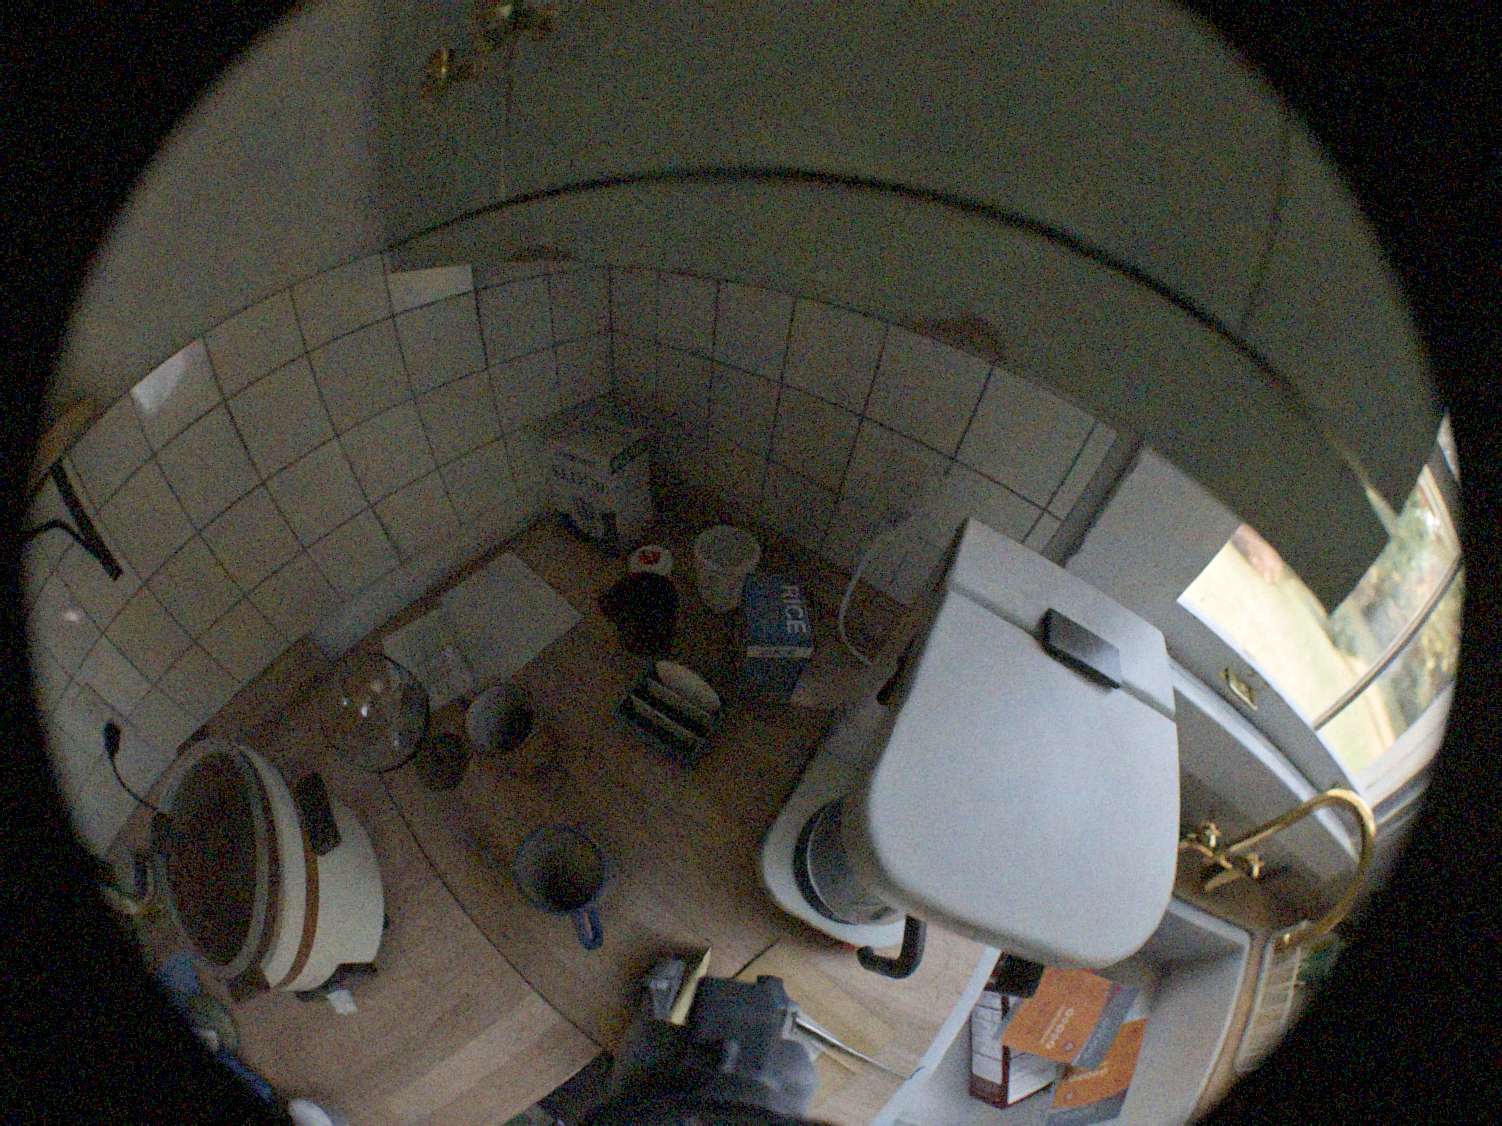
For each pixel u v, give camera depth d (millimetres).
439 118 118
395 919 234
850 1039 220
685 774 424
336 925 153
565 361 553
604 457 507
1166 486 241
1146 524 269
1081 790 130
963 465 385
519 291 426
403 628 492
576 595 582
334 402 302
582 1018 219
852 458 466
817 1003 252
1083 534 328
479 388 462
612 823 374
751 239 88
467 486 526
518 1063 162
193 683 203
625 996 245
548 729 385
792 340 424
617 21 50
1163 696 166
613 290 533
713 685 509
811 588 611
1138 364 51
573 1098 421
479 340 423
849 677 536
